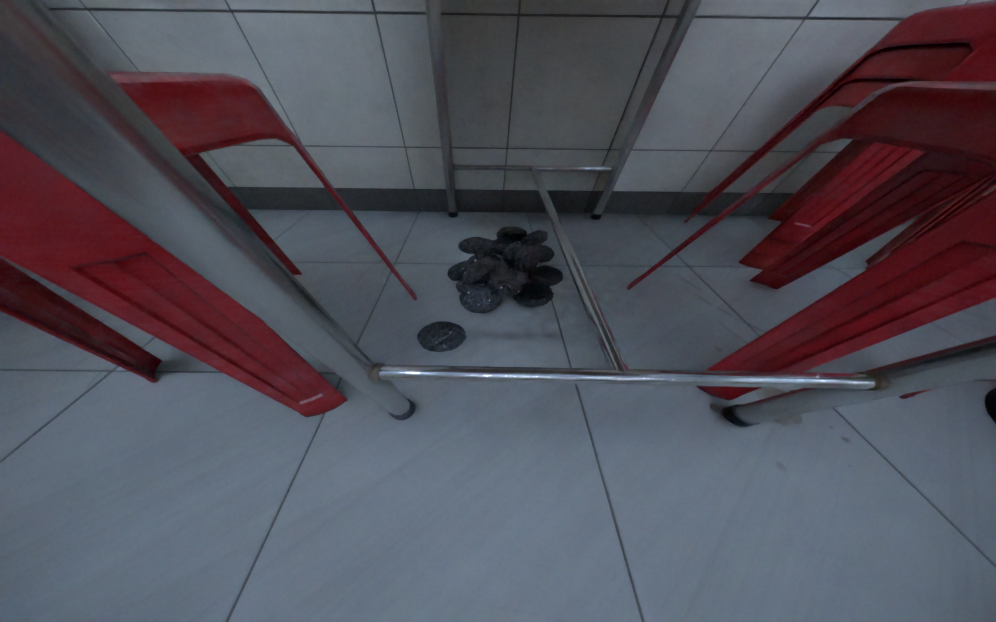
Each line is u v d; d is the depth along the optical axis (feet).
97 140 0.239
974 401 1.416
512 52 2.012
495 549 0.962
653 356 1.620
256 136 0.807
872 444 1.249
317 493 1.083
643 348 1.666
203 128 0.692
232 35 1.948
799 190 2.784
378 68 2.099
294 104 2.306
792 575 0.919
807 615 0.852
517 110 2.329
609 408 1.367
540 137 2.513
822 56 2.016
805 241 1.764
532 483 1.116
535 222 3.025
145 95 0.589
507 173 2.813
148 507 1.044
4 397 1.383
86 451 1.194
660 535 0.995
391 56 2.036
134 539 0.973
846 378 0.819
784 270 1.989
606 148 2.592
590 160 2.691
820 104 1.954
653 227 2.959
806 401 1.008
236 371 0.962
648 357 1.614
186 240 0.326
